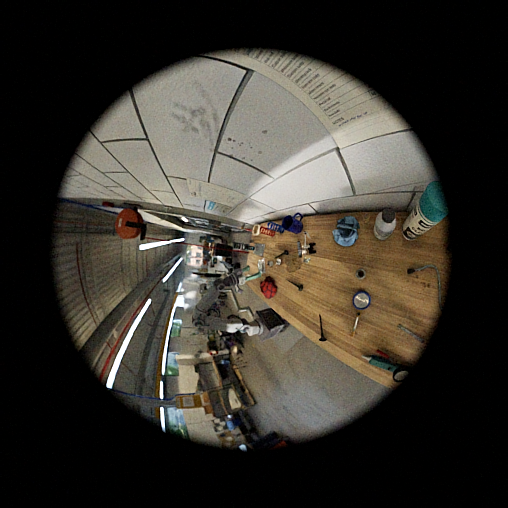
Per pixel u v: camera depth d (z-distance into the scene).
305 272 0.444
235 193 0.415
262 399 0.913
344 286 0.269
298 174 0.218
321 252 0.384
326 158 0.130
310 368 0.690
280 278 0.587
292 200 0.381
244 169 0.245
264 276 0.730
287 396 0.603
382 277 0.149
